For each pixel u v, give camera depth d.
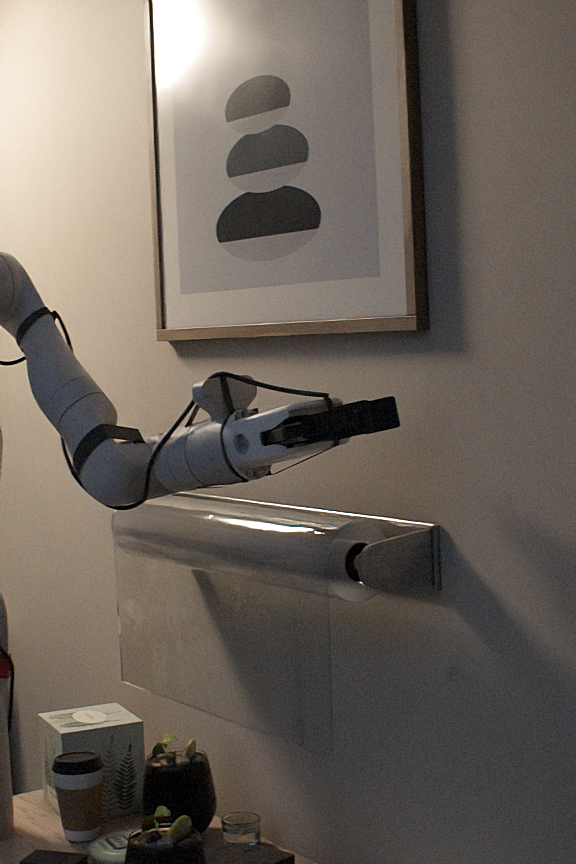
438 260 1.435
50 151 2.140
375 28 1.468
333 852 1.655
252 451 1.421
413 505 1.493
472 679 1.434
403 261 1.458
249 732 1.788
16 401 2.299
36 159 2.182
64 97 2.091
